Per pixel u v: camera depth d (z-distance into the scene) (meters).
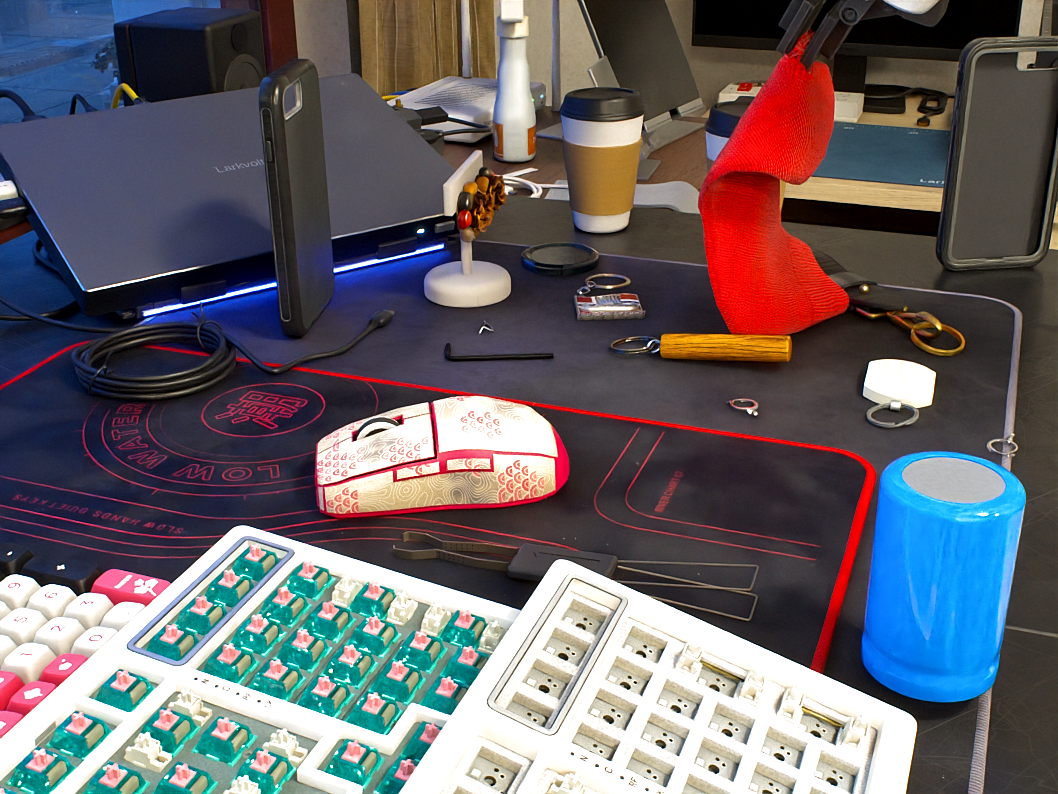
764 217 0.783
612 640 0.450
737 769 0.428
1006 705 0.499
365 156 1.006
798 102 0.730
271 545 0.522
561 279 0.925
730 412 0.727
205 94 1.084
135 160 0.951
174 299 0.871
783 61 0.734
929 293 0.892
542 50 2.456
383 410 0.726
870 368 0.760
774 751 0.440
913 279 0.926
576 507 0.626
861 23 2.150
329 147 1.008
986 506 0.451
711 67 2.426
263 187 0.951
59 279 0.947
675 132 1.467
